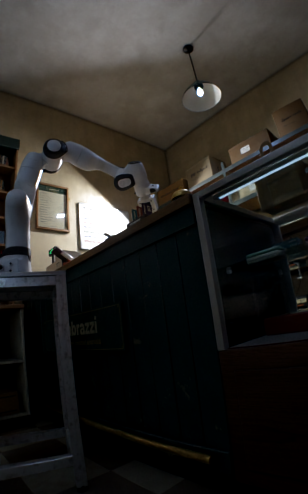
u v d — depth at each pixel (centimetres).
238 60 263.4
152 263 106.2
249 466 66.5
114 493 83.5
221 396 78.4
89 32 215.0
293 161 71.1
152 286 105.1
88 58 241.0
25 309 214.2
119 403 114.1
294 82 265.3
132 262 115.4
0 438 107.1
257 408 67.8
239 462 69.4
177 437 88.7
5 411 159.4
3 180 223.2
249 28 226.8
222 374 77.7
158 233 104.0
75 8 191.8
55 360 165.4
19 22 192.7
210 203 96.0
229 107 327.7
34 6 183.3
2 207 228.0
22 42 210.3
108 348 121.2
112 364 119.9
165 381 95.6
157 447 85.5
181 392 89.8
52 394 166.9
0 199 227.5
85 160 142.7
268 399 65.9
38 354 187.9
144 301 108.1
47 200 260.3
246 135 307.7
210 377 82.2
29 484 91.6
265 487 62.6
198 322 87.9
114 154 337.9
